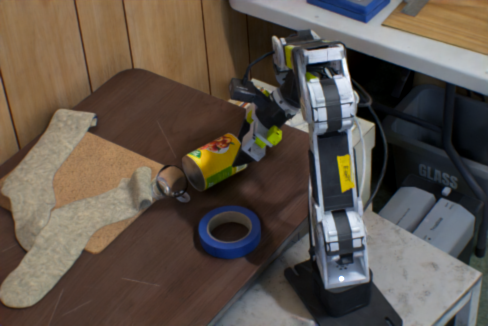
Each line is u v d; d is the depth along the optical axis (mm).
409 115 2710
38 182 2042
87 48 2248
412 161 2883
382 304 1800
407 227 2367
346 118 1636
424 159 2848
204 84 2691
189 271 1854
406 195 2449
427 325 1770
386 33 2385
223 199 1992
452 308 1813
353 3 2414
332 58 1637
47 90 2185
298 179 2023
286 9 2486
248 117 1969
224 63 2737
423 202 2425
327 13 2463
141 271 1860
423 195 2443
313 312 1796
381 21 2424
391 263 1886
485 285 2761
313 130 1657
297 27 2482
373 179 3109
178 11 2482
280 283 1866
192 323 1761
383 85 3459
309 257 1910
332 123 1638
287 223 1932
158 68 2495
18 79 2098
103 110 2227
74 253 1892
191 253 1887
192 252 1889
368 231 1952
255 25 2801
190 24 2543
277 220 1939
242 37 2767
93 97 2264
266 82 2960
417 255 1897
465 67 2268
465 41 2338
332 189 1707
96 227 1936
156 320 1771
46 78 2169
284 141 2112
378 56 2381
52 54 2159
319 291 1793
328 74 1802
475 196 2719
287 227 1924
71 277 1858
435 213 2394
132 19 2344
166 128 2167
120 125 2184
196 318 1769
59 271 1861
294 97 1918
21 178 2055
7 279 1851
